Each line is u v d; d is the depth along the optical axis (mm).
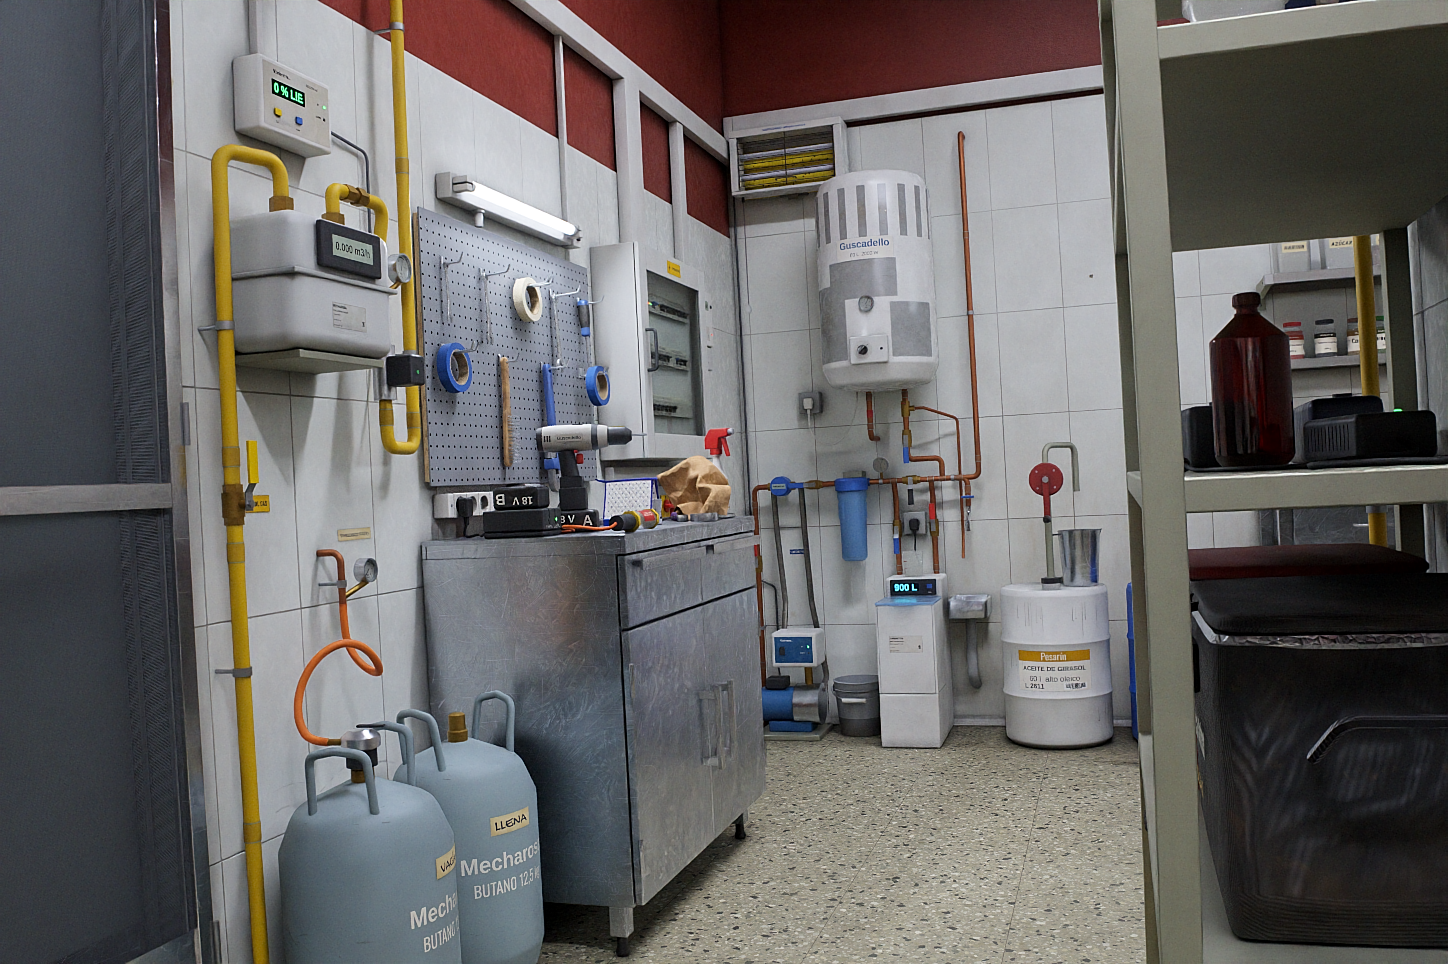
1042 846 3126
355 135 2470
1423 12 930
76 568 1719
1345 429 1199
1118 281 1920
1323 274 4039
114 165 1908
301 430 2262
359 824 1959
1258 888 1039
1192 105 1123
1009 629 4295
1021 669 4246
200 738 1928
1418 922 1003
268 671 2138
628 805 2488
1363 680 1010
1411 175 1442
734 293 4979
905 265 4357
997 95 4599
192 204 2008
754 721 3289
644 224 3906
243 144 2137
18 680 1613
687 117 4387
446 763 2295
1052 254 4585
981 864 3011
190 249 2000
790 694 4648
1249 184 1461
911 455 4763
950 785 3797
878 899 2802
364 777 1971
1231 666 1042
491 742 2582
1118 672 4533
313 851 1947
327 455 2335
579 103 3585
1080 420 4563
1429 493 936
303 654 2236
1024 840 3187
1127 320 1916
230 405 1984
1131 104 999
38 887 1622
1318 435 1287
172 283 1918
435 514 2689
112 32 1911
